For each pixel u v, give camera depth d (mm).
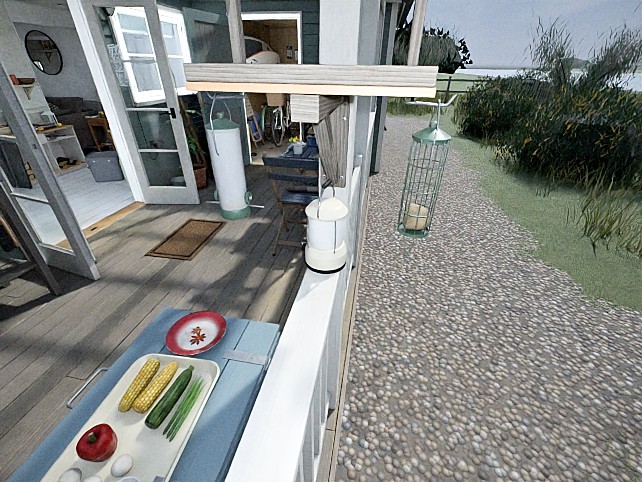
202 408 876
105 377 991
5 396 1464
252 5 3801
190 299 2079
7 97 1591
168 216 3194
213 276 2306
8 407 1418
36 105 4194
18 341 1752
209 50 3607
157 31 2599
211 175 4381
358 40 665
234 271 2364
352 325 1890
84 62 4924
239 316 1945
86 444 746
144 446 812
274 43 6664
